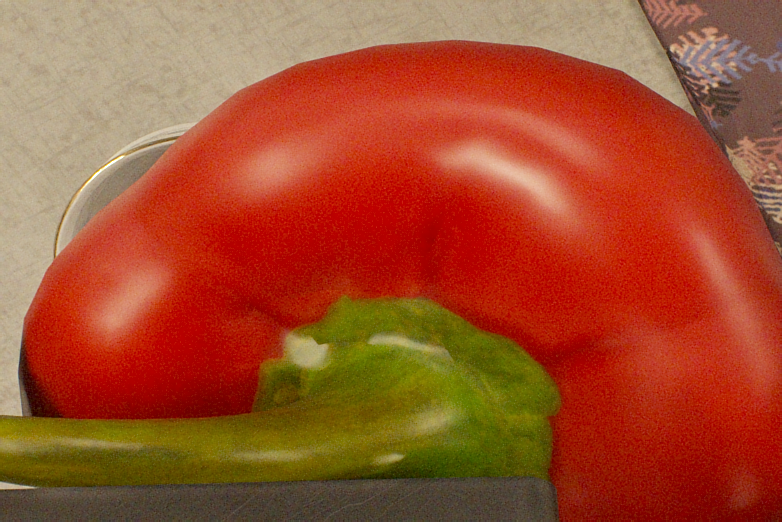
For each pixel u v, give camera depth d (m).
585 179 0.114
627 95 0.120
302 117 0.118
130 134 0.347
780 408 0.117
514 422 0.123
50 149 0.347
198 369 0.126
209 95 0.347
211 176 0.119
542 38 0.349
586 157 0.114
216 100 0.347
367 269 0.123
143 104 0.346
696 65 0.348
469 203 0.118
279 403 0.130
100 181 0.274
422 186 0.118
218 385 0.128
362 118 0.117
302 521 0.075
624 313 0.116
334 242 0.120
